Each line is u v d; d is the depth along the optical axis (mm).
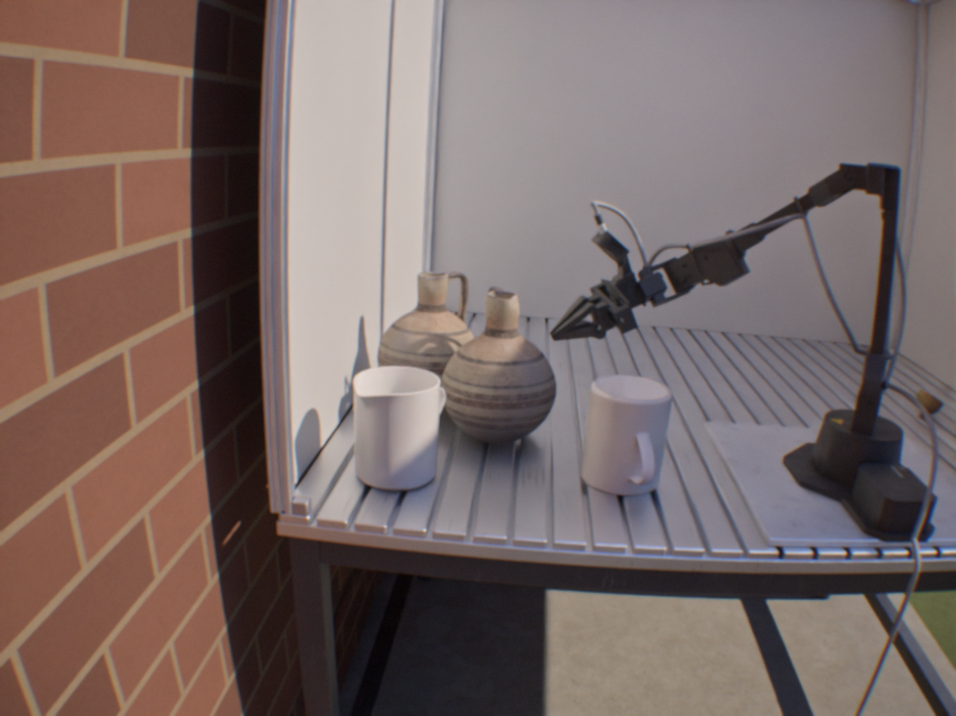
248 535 963
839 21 1539
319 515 823
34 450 480
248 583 965
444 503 872
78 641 533
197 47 677
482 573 830
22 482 464
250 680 970
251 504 971
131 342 626
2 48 384
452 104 1700
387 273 1383
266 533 1038
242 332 903
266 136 694
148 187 626
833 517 839
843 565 780
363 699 1266
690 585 813
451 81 1683
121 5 519
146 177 620
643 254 1068
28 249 456
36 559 479
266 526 1037
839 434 912
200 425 793
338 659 1530
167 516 715
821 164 1655
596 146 1701
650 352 1594
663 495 917
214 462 838
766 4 1551
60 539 515
